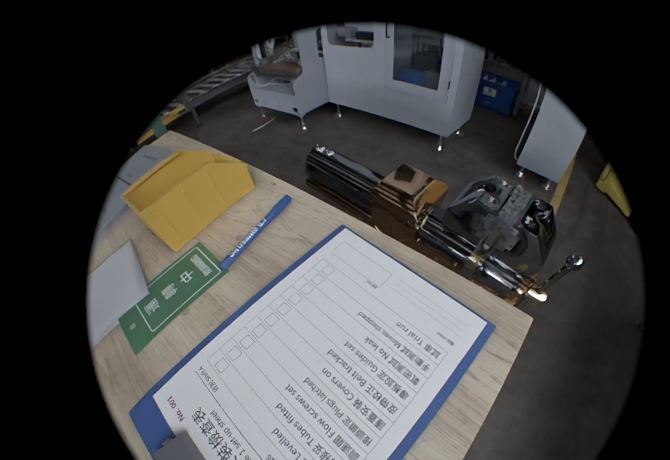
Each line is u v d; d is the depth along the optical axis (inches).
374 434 8.18
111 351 9.94
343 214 13.48
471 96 60.28
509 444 33.48
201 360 9.55
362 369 9.25
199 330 10.40
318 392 8.90
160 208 10.74
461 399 8.80
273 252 12.34
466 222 29.73
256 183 15.17
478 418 8.46
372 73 60.32
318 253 11.97
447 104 55.79
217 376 9.23
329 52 61.32
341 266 11.56
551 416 34.88
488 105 82.77
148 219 10.47
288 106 71.10
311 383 9.06
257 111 87.35
